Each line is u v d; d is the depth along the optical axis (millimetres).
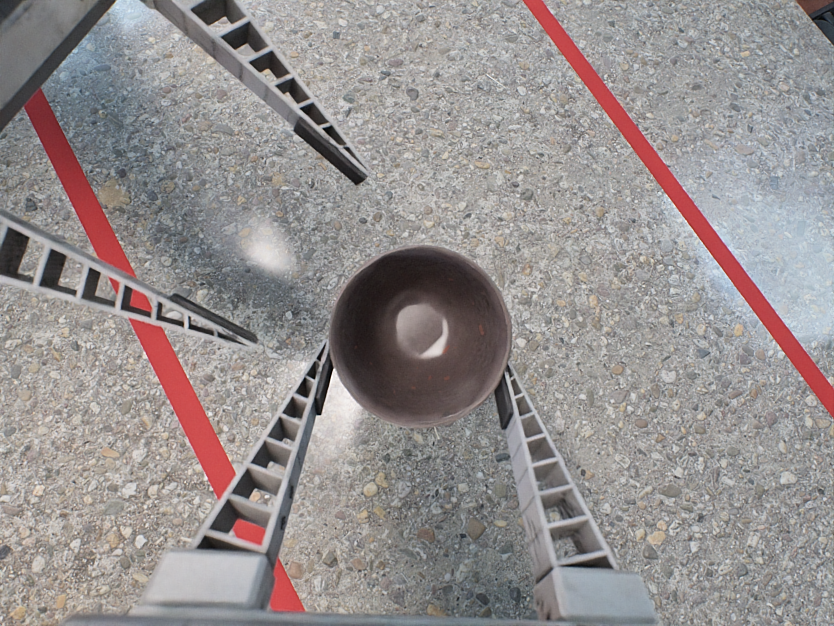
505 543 293
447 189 347
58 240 111
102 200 319
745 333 344
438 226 339
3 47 95
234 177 332
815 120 398
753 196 374
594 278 342
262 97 134
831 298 359
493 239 341
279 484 111
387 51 370
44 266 104
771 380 338
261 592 89
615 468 311
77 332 297
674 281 349
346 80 360
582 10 400
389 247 332
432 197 344
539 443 134
